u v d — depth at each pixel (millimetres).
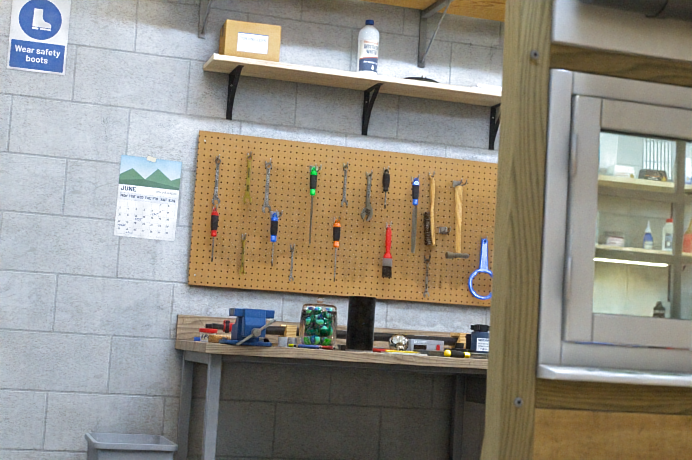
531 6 2284
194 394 4711
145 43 4754
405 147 5050
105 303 4635
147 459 4211
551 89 2281
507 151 2274
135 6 4753
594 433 2258
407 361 4294
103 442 4529
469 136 5141
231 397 4754
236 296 4789
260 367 4797
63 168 4624
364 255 4936
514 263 2235
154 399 4664
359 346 4280
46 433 4535
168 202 4734
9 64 4589
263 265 4807
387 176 4939
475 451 5045
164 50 4775
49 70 4632
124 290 4660
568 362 2248
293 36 4939
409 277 4988
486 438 2253
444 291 5030
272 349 4150
